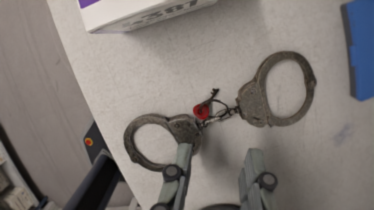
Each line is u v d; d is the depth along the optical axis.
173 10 0.142
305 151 0.187
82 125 1.323
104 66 0.212
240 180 0.153
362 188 0.178
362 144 0.167
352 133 0.168
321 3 0.148
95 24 0.120
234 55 0.181
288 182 0.201
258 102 0.174
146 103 0.212
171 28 0.188
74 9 0.202
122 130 0.227
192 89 0.198
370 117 0.158
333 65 0.159
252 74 0.182
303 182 0.196
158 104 0.210
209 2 0.150
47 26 1.195
